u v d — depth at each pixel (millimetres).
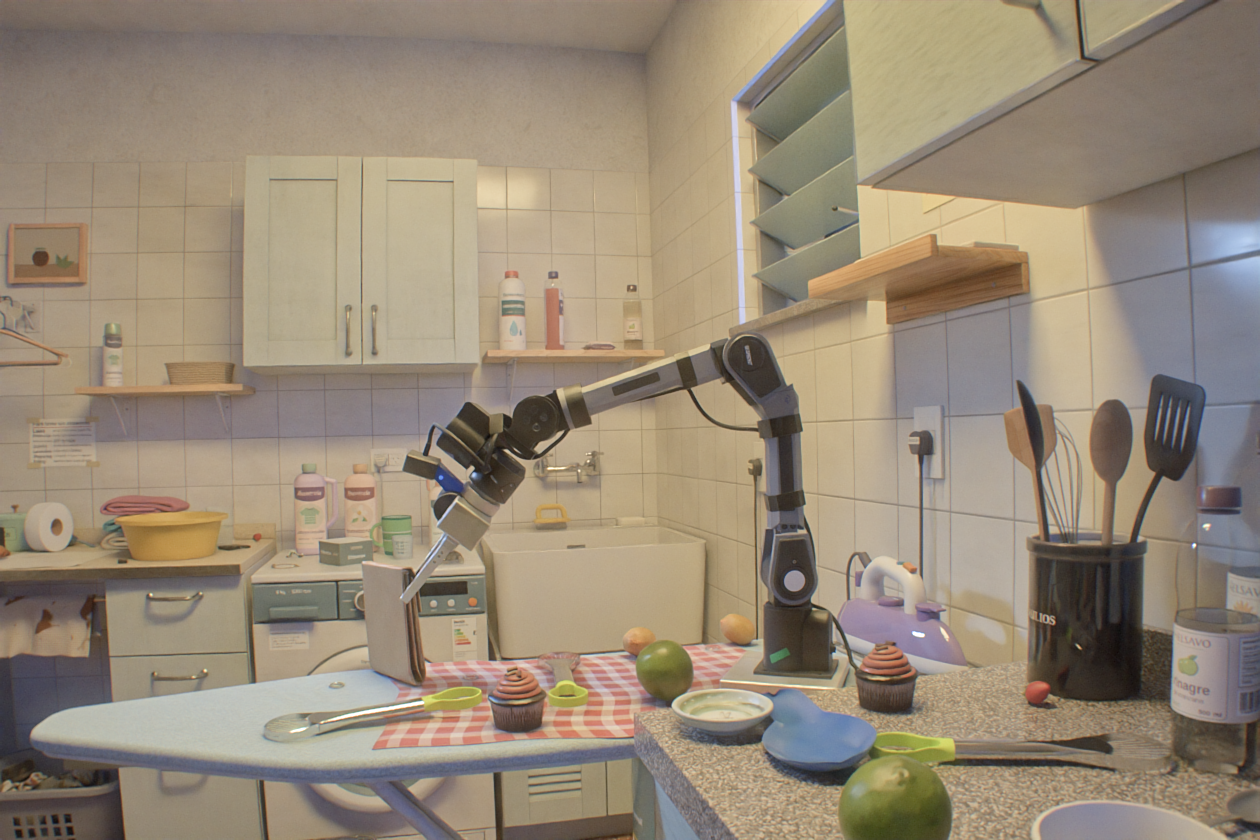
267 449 2550
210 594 2015
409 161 2358
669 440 2683
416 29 2591
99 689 2423
